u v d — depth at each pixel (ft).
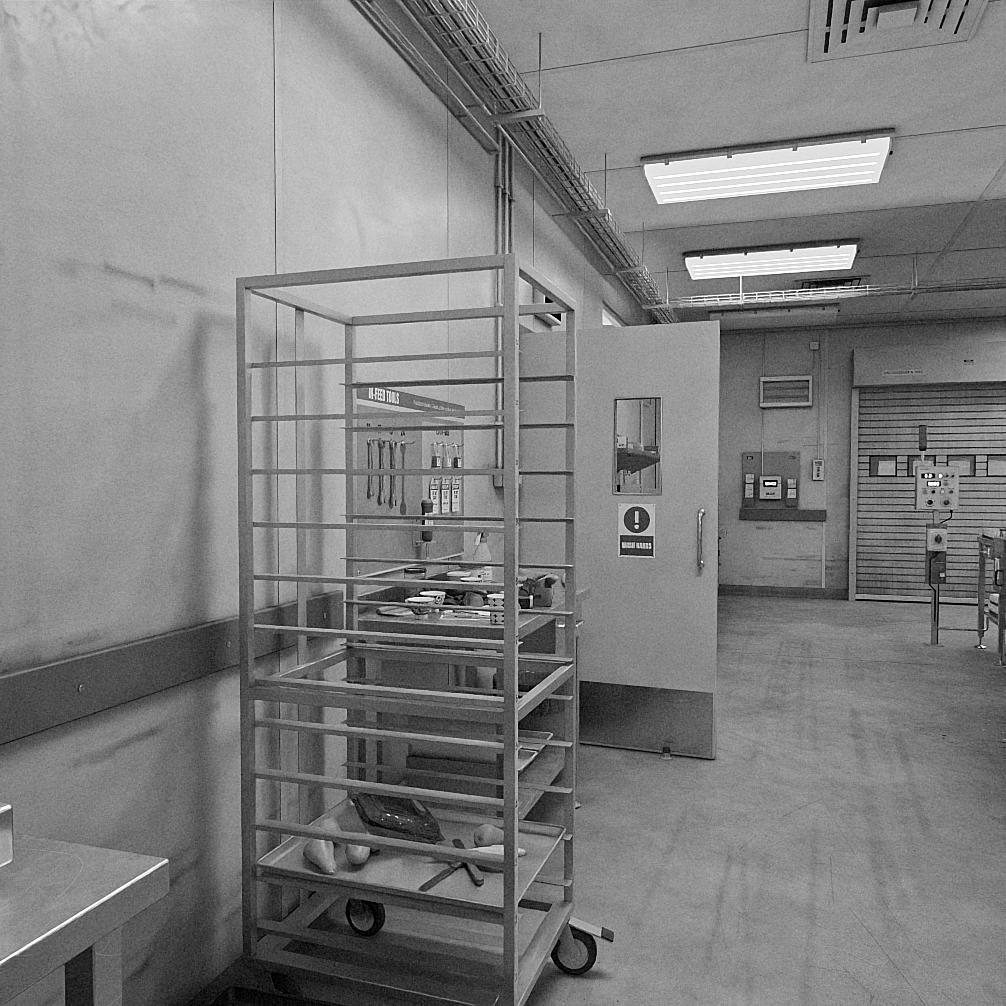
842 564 30.672
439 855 6.153
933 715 15.606
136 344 5.822
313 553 8.054
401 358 6.118
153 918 6.050
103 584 5.565
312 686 6.449
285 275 6.311
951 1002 7.039
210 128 6.540
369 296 9.074
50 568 5.160
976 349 28.153
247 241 7.007
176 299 6.199
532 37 10.664
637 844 10.078
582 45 10.859
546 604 9.560
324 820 7.204
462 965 6.157
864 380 29.242
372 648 8.050
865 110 12.762
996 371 27.994
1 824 2.890
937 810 11.124
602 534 13.622
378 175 9.239
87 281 5.407
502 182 13.270
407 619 8.679
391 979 6.319
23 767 4.994
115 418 5.647
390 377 9.582
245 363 6.452
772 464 31.251
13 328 4.892
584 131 13.544
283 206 7.502
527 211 14.569
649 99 12.401
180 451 6.260
